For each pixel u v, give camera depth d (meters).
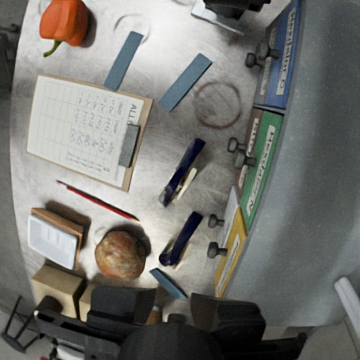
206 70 0.332
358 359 0.212
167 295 0.479
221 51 0.320
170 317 0.113
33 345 1.810
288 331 0.464
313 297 0.231
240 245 0.238
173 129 0.368
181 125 0.364
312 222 0.202
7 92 1.107
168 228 0.424
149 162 0.389
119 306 0.131
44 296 0.458
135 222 0.429
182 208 0.407
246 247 0.222
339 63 0.153
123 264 0.393
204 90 0.343
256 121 0.282
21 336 1.850
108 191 0.416
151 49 0.332
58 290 0.444
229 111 0.347
